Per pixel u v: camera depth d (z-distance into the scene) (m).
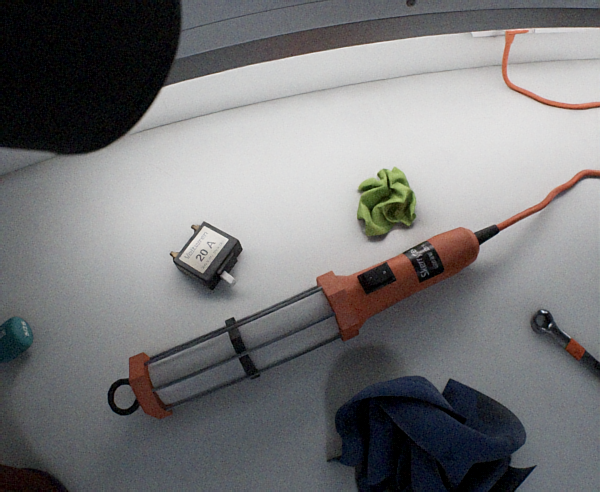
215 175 0.511
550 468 0.318
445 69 0.545
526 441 0.334
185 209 0.495
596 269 0.396
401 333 0.399
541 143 0.477
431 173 0.476
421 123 0.510
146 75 0.117
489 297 0.402
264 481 0.352
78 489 0.361
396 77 0.552
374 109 0.529
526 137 0.484
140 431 0.385
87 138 0.121
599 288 0.387
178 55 0.338
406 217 0.452
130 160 0.542
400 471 0.313
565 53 0.529
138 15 0.104
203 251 0.443
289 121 0.536
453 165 0.477
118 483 0.362
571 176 0.451
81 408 0.400
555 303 0.388
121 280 0.463
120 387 0.407
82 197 0.526
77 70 0.095
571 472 0.312
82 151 0.129
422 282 0.385
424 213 0.454
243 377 0.373
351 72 0.535
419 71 0.544
